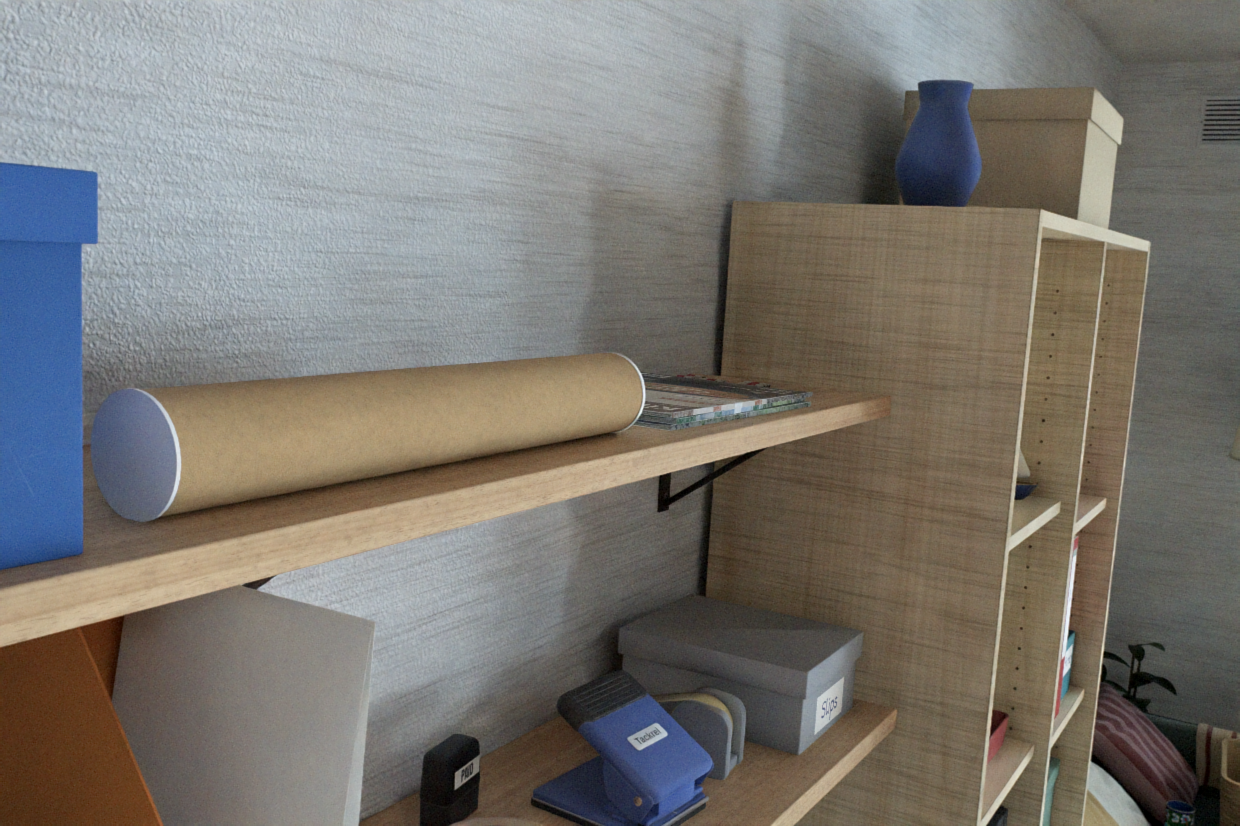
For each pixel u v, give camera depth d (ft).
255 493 2.027
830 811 4.964
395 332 3.352
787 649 4.271
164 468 1.851
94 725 2.191
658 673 4.359
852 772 4.897
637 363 4.542
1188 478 12.572
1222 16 10.129
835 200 6.078
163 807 2.425
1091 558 7.092
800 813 3.791
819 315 4.800
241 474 1.957
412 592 3.553
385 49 3.185
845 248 4.719
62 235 1.585
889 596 4.748
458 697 3.813
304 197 3.001
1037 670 5.892
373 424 2.209
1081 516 6.406
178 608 2.449
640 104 4.336
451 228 3.507
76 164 2.457
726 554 5.115
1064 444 5.732
